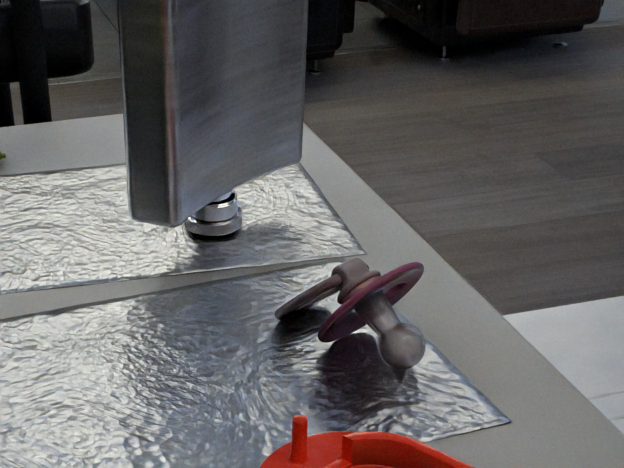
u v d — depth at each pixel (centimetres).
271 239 43.8
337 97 301.9
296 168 50.1
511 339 36.7
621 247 218.1
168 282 41.0
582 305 73.8
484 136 272.9
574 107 288.9
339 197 47.2
